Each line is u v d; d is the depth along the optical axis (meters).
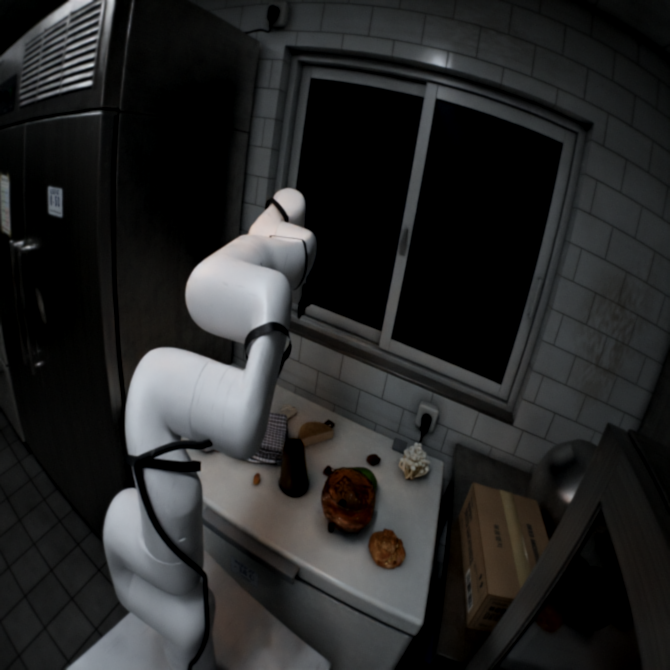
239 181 1.318
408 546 0.890
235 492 0.924
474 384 1.327
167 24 0.751
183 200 1.053
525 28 0.843
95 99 0.665
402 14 0.981
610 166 0.855
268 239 0.537
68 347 0.988
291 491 0.954
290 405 1.298
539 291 1.138
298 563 0.798
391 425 1.423
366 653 0.818
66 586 1.210
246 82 1.164
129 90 0.724
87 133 0.704
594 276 0.971
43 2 1.113
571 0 0.741
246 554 0.815
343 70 1.219
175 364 0.373
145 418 0.344
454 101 1.078
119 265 0.870
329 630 0.843
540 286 1.132
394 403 1.392
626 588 0.242
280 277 0.420
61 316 0.962
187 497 0.362
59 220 0.841
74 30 0.635
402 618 0.722
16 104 0.842
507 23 0.862
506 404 1.284
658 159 0.763
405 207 1.253
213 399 0.360
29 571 1.161
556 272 1.076
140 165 0.843
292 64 1.237
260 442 0.392
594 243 0.945
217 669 0.590
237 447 0.362
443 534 1.469
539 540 0.795
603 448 0.375
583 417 1.099
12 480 1.495
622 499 0.300
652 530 0.229
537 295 1.118
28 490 1.504
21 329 1.069
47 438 1.342
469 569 0.800
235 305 0.397
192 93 0.939
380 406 1.419
